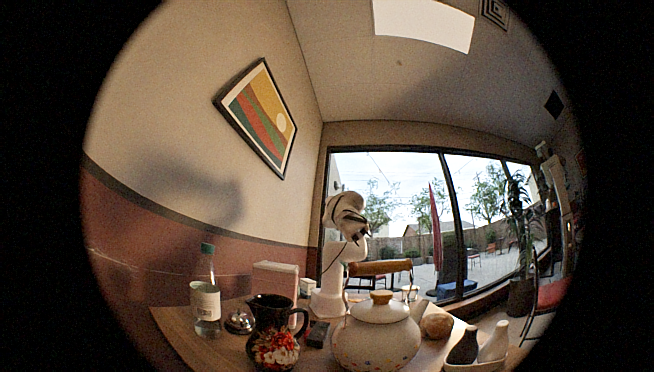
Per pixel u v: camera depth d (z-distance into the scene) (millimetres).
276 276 318
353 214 405
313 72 1352
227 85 404
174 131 235
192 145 315
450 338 136
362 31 846
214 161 421
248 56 458
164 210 219
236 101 471
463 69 869
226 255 450
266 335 128
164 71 115
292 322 272
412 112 1737
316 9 627
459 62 815
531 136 945
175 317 97
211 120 376
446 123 1747
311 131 1571
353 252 493
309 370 115
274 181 862
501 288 614
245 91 510
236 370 64
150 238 157
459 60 791
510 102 806
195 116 302
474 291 862
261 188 730
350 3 554
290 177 1085
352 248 500
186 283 237
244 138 561
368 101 1701
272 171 838
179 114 237
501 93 805
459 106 1384
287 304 191
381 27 761
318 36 927
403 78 1290
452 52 746
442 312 209
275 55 681
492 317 453
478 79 869
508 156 1320
